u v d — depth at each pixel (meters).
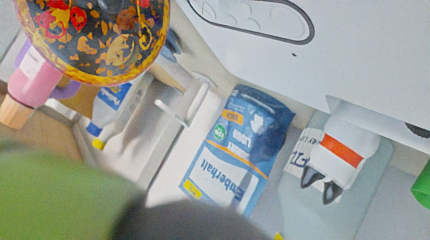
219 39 0.139
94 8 0.199
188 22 0.332
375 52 0.074
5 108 0.505
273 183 0.420
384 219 0.303
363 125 0.121
